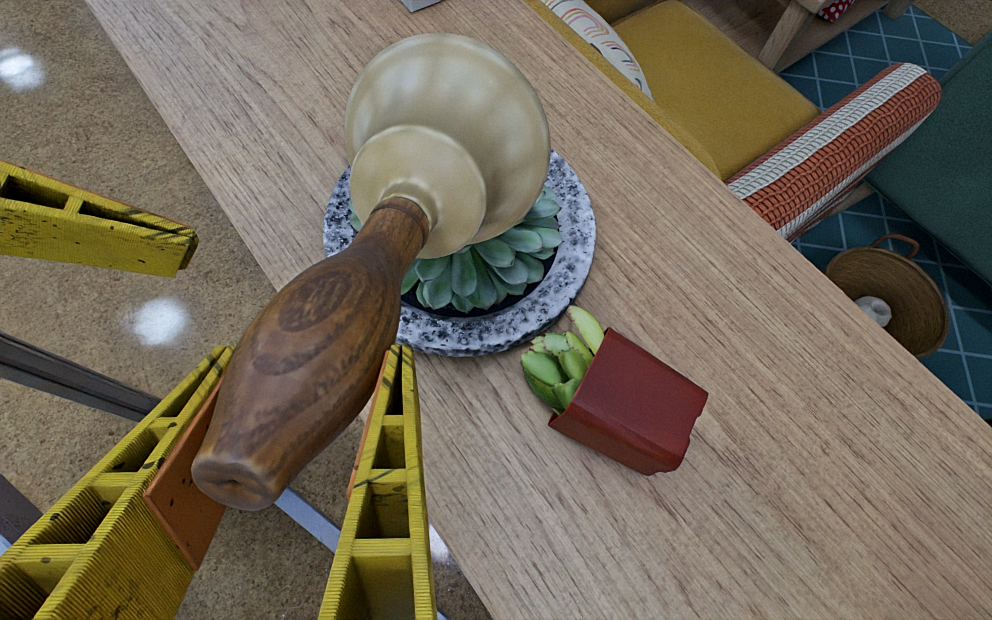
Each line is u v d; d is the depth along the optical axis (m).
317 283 0.093
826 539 0.290
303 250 0.344
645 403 0.261
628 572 0.277
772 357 0.333
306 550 1.090
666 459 0.254
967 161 1.134
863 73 1.782
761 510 0.294
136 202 1.409
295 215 0.355
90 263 0.109
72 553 0.060
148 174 1.448
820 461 0.307
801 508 0.296
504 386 0.315
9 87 1.545
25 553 0.060
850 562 0.285
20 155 1.449
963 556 0.290
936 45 1.865
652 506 0.291
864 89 0.890
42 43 1.623
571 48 0.438
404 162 0.147
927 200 1.238
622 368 0.265
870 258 1.307
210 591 1.050
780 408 0.319
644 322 0.338
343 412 0.084
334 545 0.972
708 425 0.312
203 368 0.089
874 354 0.338
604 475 0.297
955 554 0.290
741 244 0.367
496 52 0.178
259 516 1.111
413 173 0.147
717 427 0.312
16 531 0.283
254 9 0.434
